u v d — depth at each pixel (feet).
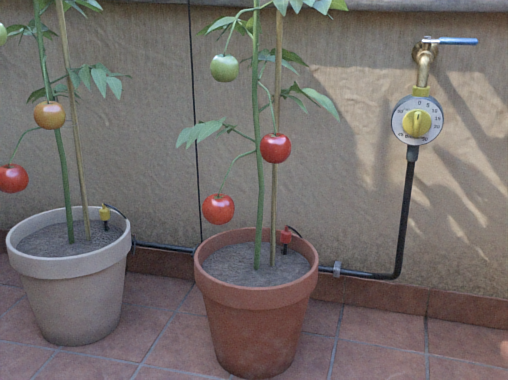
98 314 4.260
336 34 4.044
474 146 4.103
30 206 5.320
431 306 4.642
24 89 4.857
